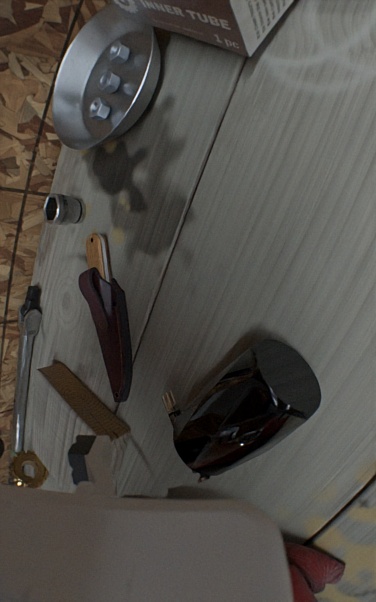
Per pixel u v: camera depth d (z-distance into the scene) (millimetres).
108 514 81
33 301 401
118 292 301
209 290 249
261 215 217
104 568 64
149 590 58
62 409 330
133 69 263
